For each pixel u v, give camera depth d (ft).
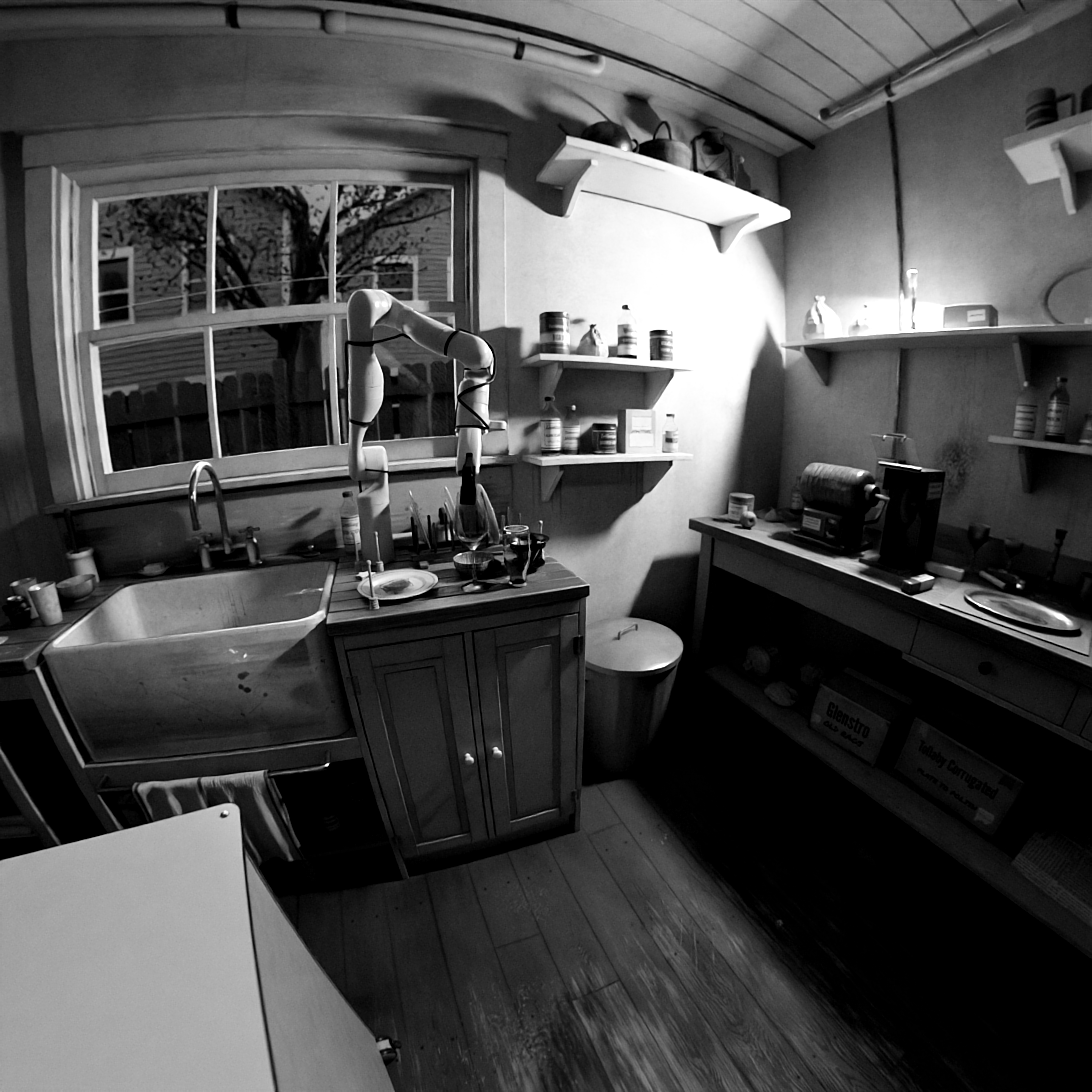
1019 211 2.781
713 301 5.588
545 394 4.865
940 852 3.330
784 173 5.352
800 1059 1.940
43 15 1.649
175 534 3.845
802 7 2.554
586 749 5.344
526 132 4.098
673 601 6.605
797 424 6.351
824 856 3.668
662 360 5.012
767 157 5.300
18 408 2.865
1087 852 2.131
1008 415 3.449
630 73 3.889
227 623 3.891
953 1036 1.775
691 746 5.662
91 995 0.636
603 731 5.035
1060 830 2.416
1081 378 2.689
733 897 3.414
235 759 2.821
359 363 3.293
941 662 2.947
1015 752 2.817
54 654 2.142
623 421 5.163
